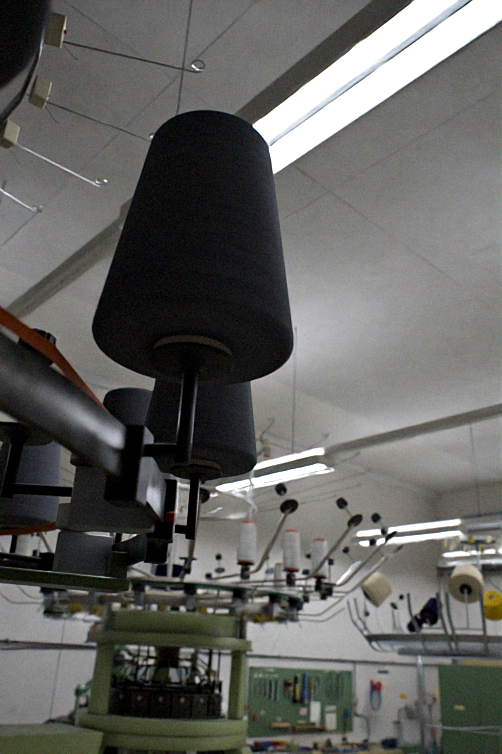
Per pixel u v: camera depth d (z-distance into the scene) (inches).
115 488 20.66
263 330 21.42
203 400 34.99
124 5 120.98
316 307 220.66
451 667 265.22
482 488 430.59
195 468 35.37
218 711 121.60
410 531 306.57
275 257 22.65
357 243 185.95
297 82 68.93
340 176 160.69
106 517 26.59
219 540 314.81
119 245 22.69
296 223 178.81
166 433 34.28
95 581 38.72
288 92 69.66
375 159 154.70
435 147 150.20
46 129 150.89
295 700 316.64
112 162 160.01
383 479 412.58
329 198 168.51
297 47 127.48
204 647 115.34
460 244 184.03
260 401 309.17
